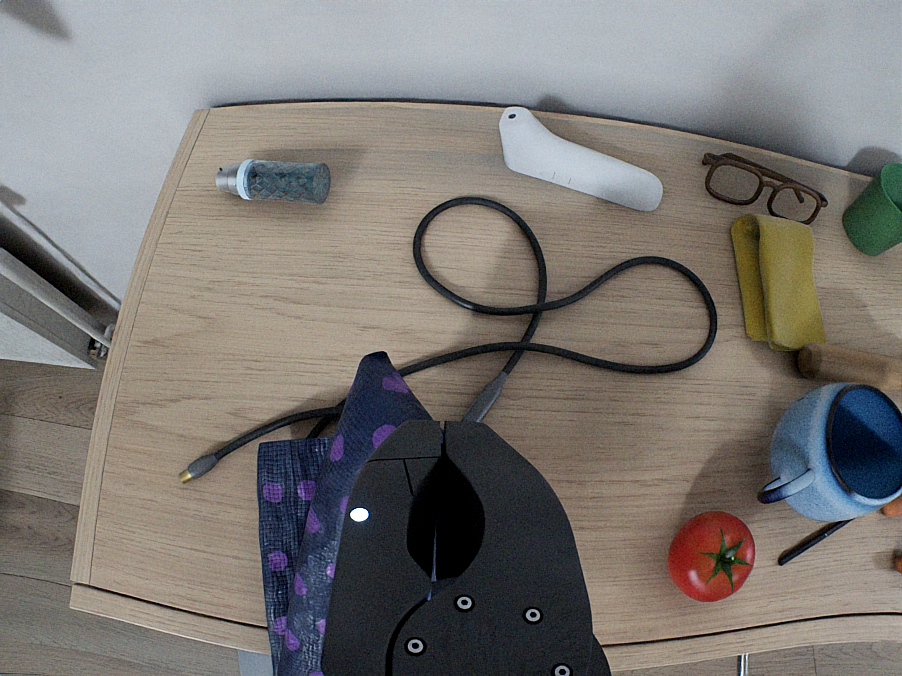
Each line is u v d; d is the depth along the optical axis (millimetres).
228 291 364
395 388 217
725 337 361
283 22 367
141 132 484
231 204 392
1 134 463
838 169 439
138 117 461
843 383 271
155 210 390
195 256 374
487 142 420
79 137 479
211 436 324
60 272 812
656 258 377
